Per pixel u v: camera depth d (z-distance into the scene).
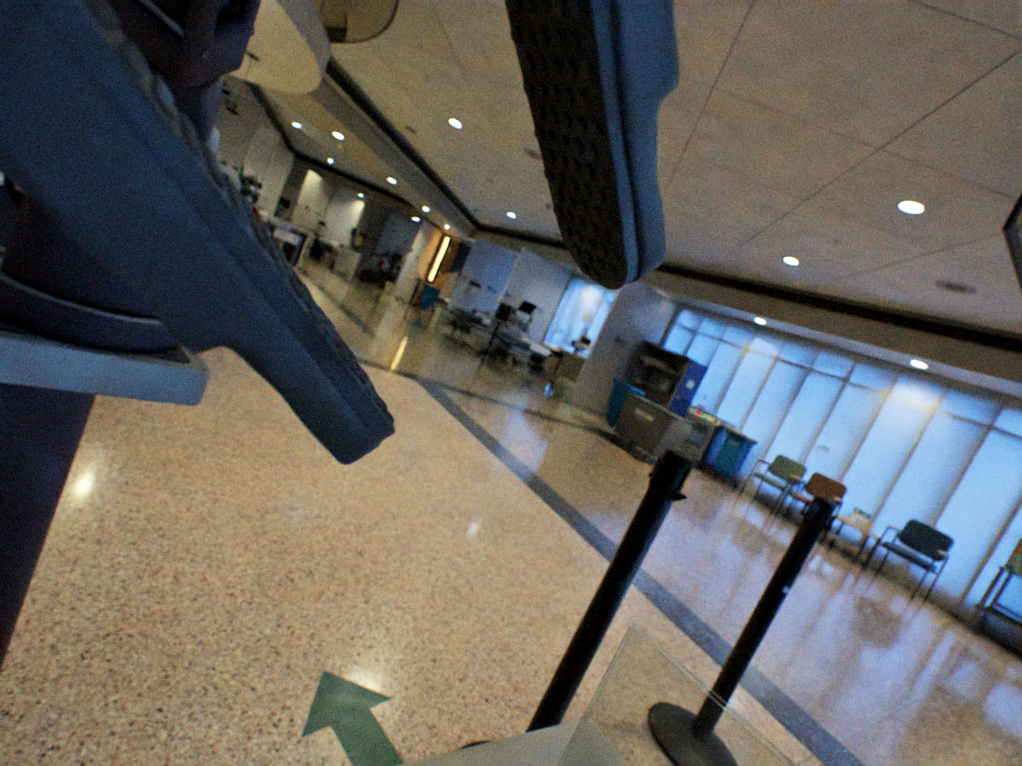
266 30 3.926
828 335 7.429
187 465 2.049
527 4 0.076
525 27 0.081
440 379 6.251
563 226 0.109
